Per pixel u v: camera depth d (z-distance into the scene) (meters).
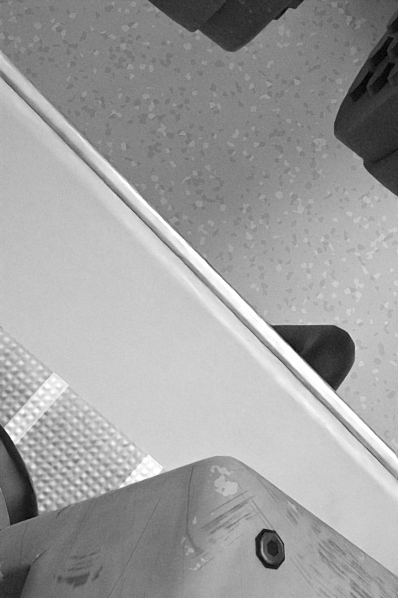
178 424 0.309
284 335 0.694
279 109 1.264
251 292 1.259
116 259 0.308
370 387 1.271
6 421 0.303
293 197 1.265
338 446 0.314
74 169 0.308
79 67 1.243
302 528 0.187
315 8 1.270
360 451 0.315
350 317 1.269
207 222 1.255
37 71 1.238
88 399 0.307
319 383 0.315
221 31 0.126
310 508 0.313
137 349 0.308
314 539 0.187
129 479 0.306
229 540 0.179
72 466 0.305
